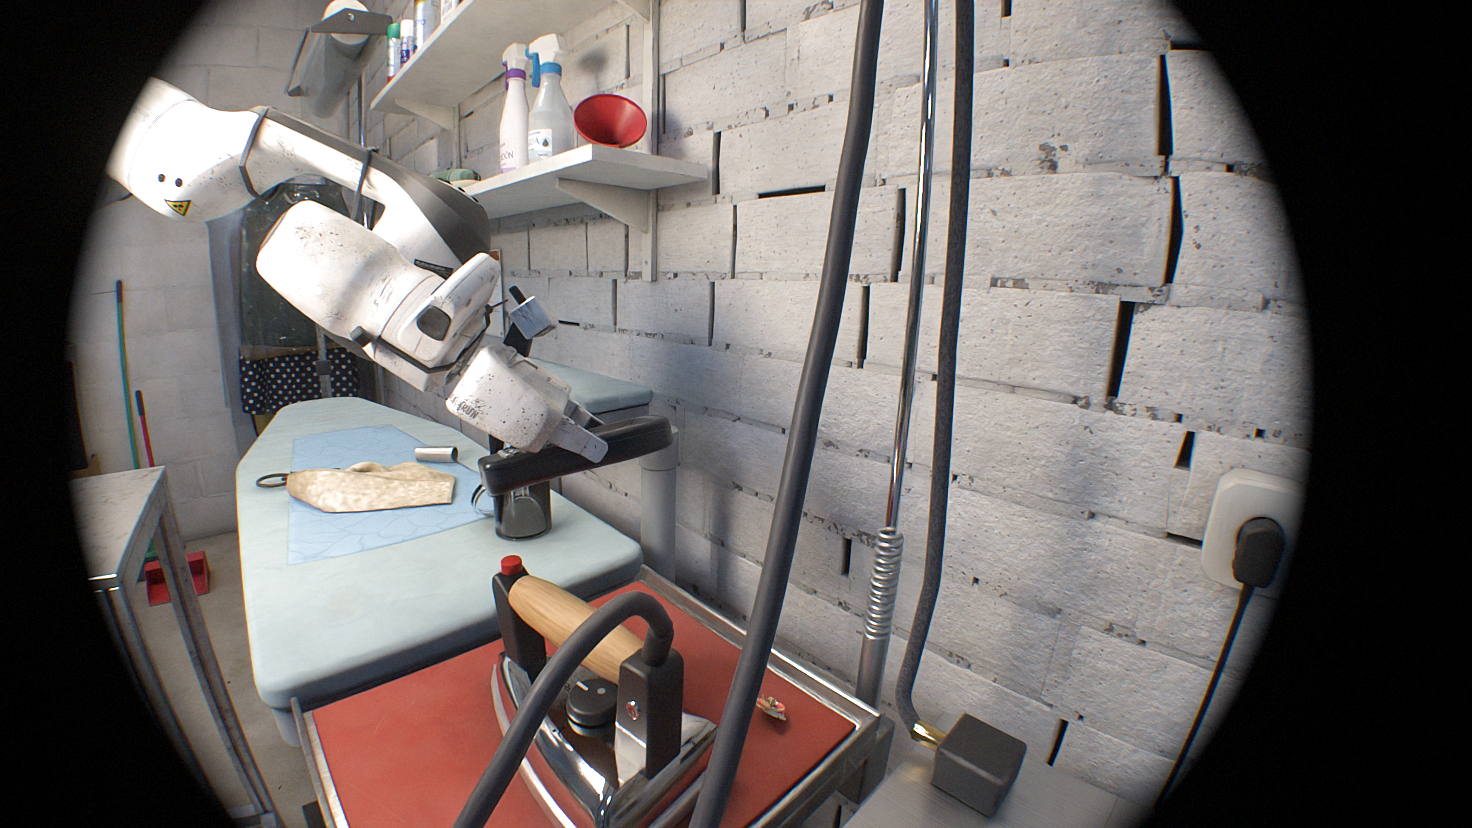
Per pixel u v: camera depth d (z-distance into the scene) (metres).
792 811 0.341
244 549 0.617
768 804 0.346
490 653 0.492
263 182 0.465
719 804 0.212
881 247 0.582
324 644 0.460
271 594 0.528
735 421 0.786
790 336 0.690
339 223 0.401
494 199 0.949
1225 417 0.373
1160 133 0.389
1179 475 0.404
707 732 0.354
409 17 1.677
